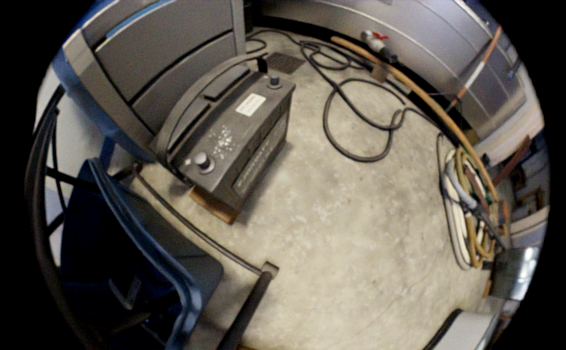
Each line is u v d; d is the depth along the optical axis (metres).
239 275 0.369
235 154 0.222
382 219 0.451
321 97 0.608
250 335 0.305
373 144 0.548
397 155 0.544
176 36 0.148
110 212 0.287
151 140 0.230
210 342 0.276
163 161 0.179
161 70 0.171
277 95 0.270
